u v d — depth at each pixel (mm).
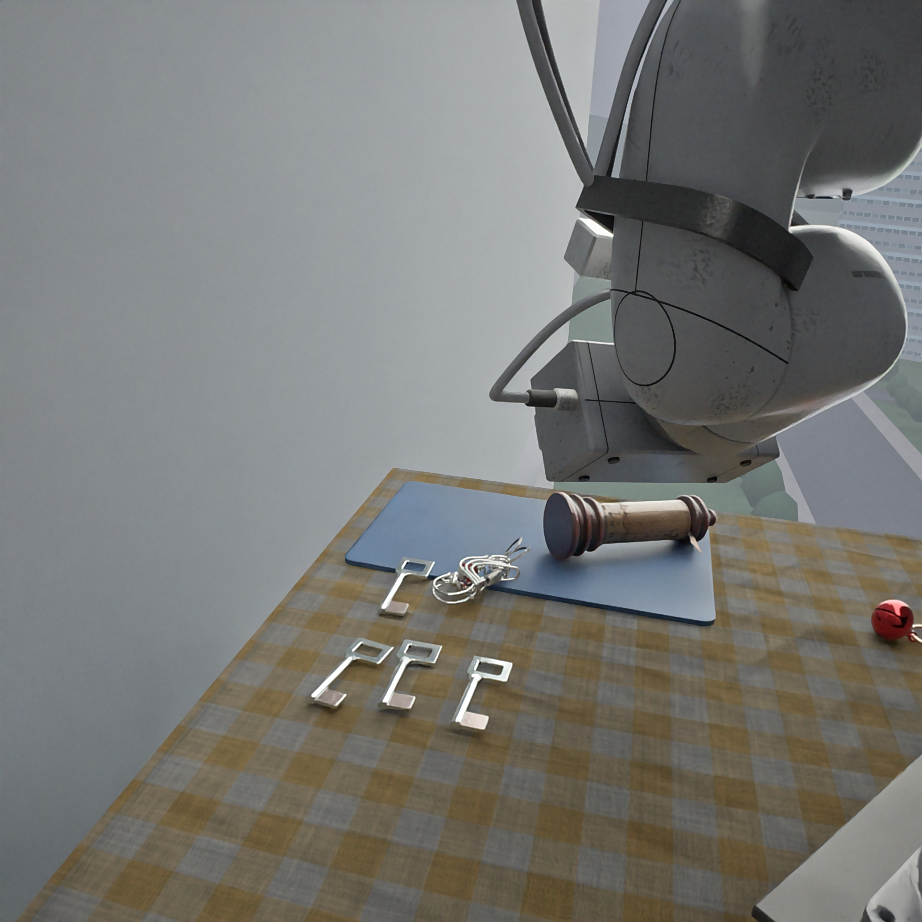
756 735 439
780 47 253
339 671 467
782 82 255
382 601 541
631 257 306
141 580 626
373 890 335
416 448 1486
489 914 327
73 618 546
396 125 1122
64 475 519
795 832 374
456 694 462
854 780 408
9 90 428
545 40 288
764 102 256
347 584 572
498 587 572
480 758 414
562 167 3564
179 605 690
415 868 347
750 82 256
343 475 1089
